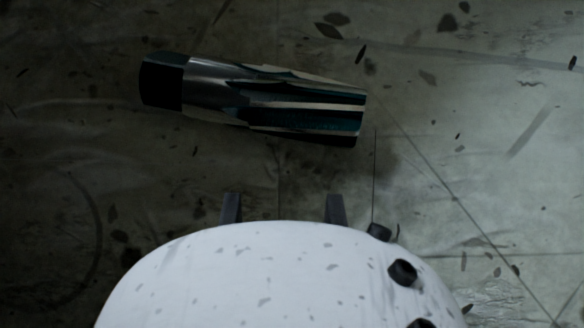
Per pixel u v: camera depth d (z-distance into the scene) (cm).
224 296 5.9
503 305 17.9
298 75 17.1
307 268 6.4
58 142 19.7
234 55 19.3
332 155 18.7
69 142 19.7
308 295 5.9
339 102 15.9
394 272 6.5
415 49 18.7
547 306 17.7
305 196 18.7
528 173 18.1
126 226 19.2
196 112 17.0
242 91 16.2
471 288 18.0
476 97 18.4
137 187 19.3
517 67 18.3
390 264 6.9
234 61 16.9
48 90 19.9
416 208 18.3
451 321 6.6
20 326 19.4
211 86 16.3
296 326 5.5
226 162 19.1
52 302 19.3
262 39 19.2
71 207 19.5
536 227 17.9
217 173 19.1
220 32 19.4
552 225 17.9
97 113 19.6
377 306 6.0
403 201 18.4
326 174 18.7
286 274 6.2
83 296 19.2
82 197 19.5
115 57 19.7
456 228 18.2
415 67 18.7
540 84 18.2
